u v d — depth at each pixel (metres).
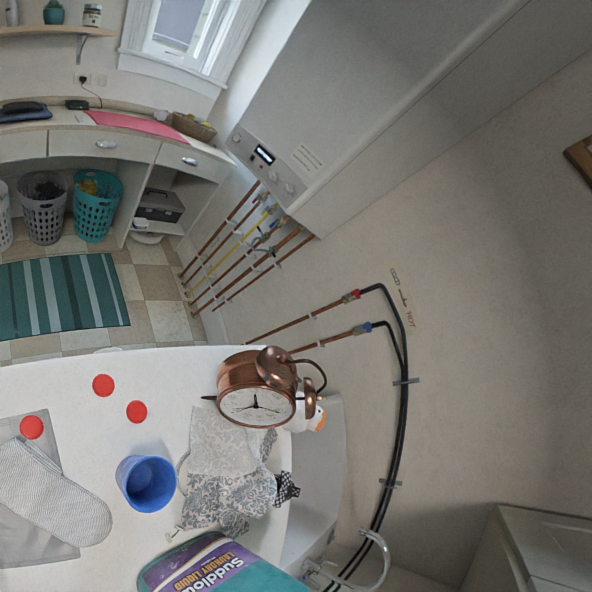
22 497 0.272
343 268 0.219
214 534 0.264
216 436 0.277
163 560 0.264
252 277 0.760
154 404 0.286
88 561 0.281
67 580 0.280
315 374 0.546
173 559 0.255
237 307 0.946
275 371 0.153
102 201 0.899
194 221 0.955
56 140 0.482
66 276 1.282
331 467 0.452
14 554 0.280
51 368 0.287
